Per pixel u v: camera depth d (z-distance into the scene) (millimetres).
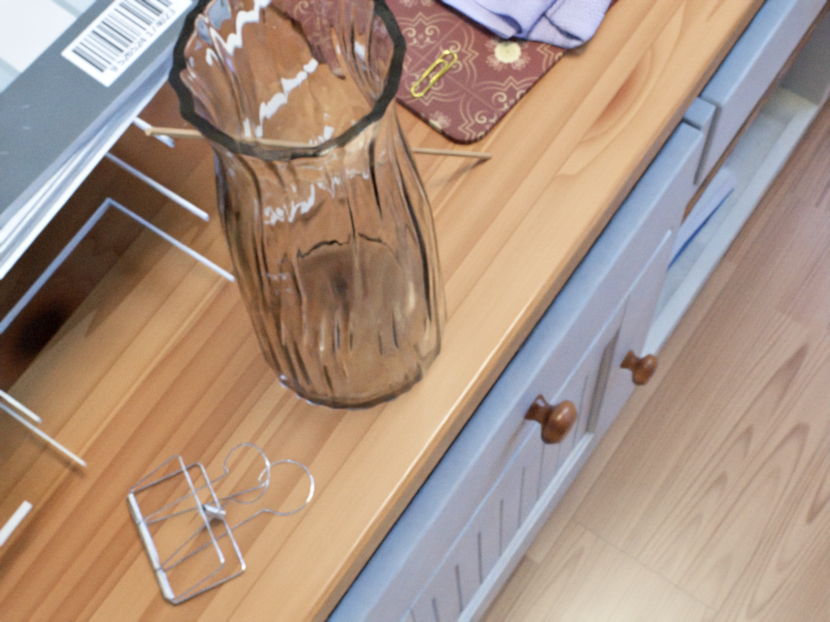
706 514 1490
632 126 592
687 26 611
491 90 597
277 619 515
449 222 578
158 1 450
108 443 546
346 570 523
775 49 916
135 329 565
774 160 1465
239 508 533
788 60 1252
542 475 1180
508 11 596
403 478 534
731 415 1534
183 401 551
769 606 1447
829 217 1625
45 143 430
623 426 1535
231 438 544
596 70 604
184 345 561
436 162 590
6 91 439
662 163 840
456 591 1103
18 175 426
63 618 519
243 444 500
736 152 1472
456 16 614
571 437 1214
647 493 1503
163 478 536
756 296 1590
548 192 581
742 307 1585
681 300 1406
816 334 1567
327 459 539
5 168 427
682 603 1453
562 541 1486
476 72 601
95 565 526
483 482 836
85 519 534
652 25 612
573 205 578
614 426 1535
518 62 602
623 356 1147
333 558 523
